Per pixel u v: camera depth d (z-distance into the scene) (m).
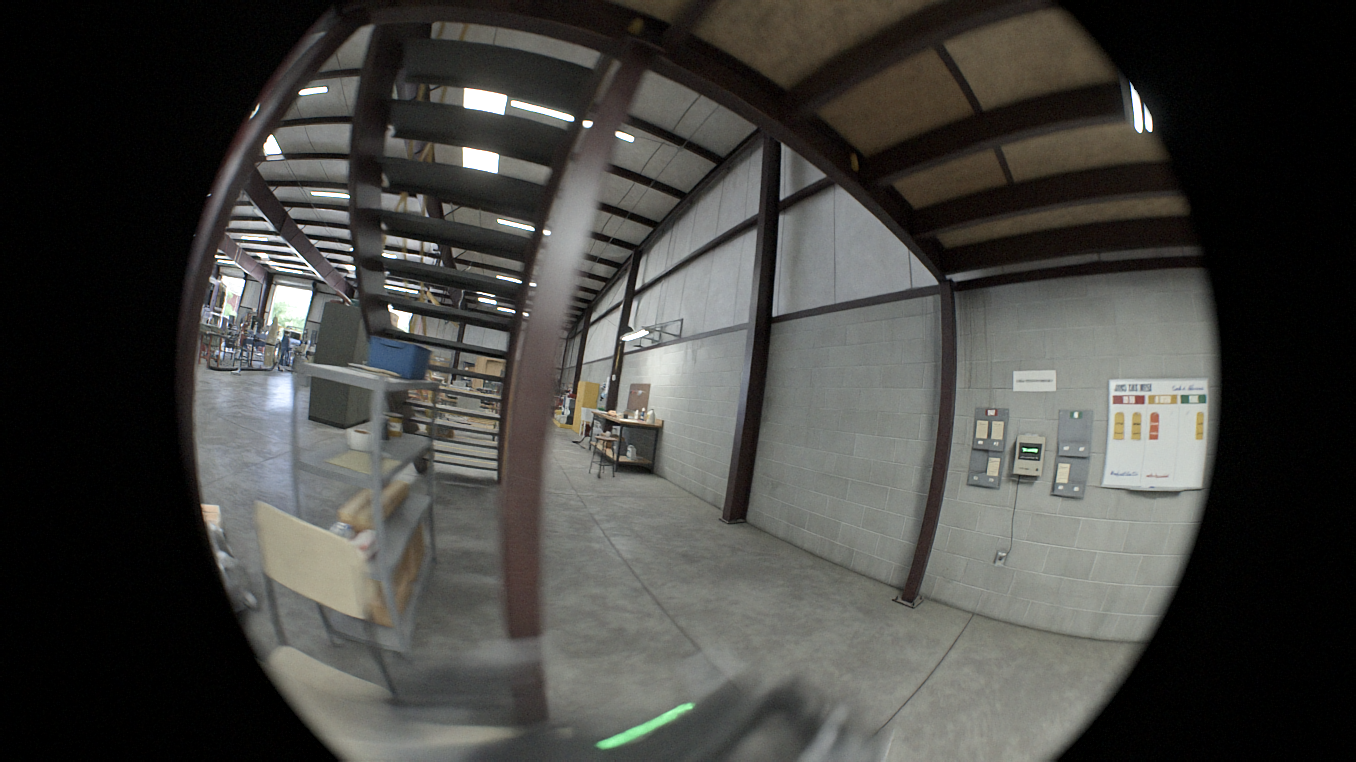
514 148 1.249
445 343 1.906
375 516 0.719
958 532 1.776
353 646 0.537
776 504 3.423
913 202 1.700
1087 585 0.767
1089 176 0.656
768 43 0.889
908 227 1.807
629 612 1.648
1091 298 1.092
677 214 7.263
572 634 1.319
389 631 0.706
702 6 0.631
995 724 0.445
